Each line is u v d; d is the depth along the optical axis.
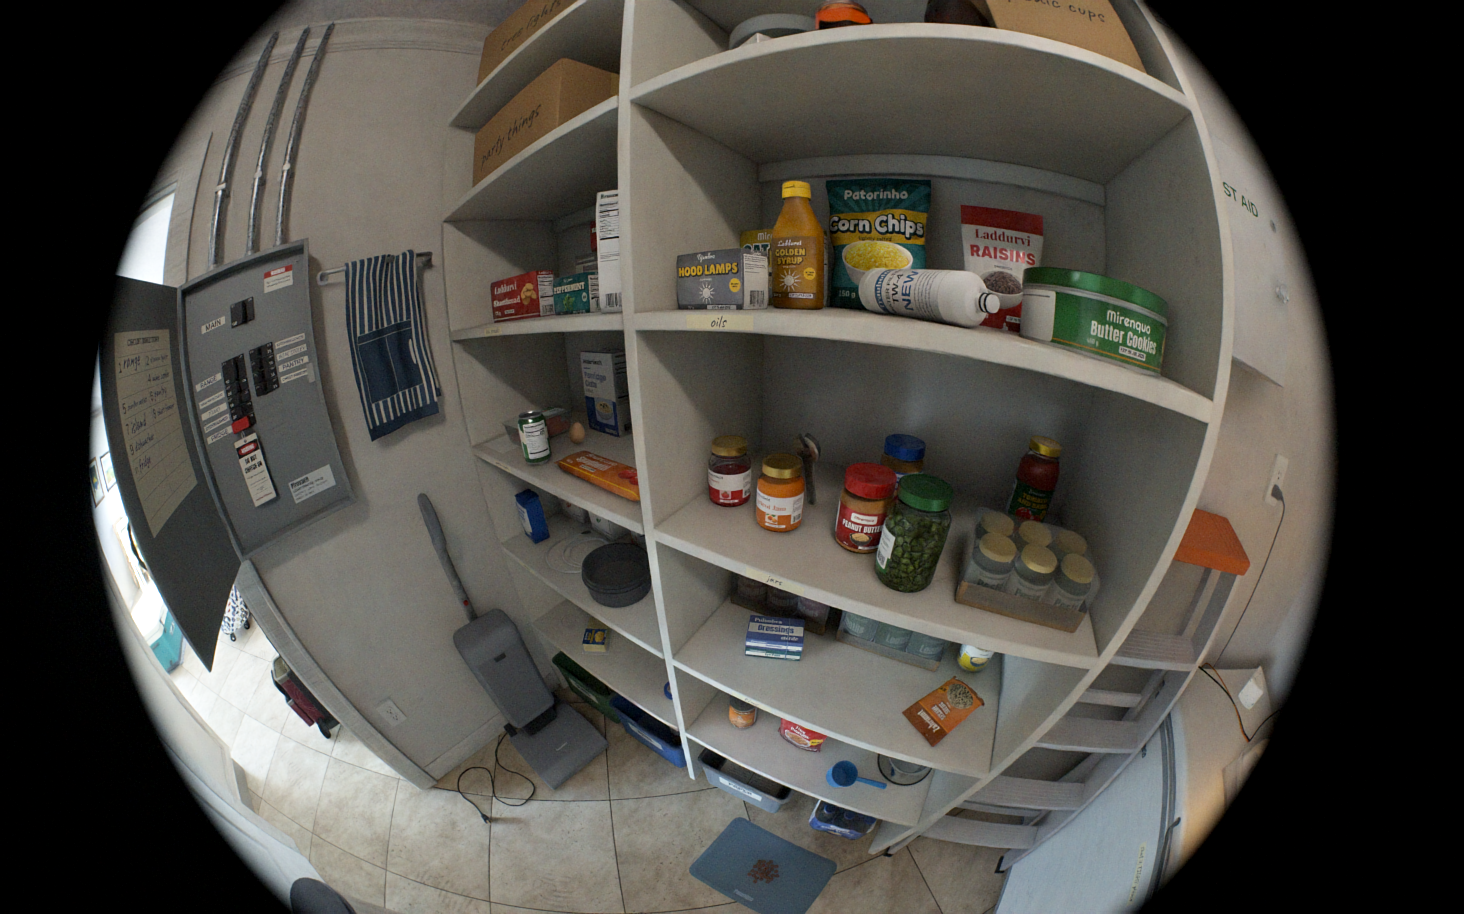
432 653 0.901
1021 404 0.542
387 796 0.670
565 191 0.711
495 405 0.982
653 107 0.373
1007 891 0.326
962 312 0.312
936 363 0.612
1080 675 0.281
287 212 0.346
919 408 0.658
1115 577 0.283
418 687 0.845
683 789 1.000
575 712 1.210
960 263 0.523
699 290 0.457
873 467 0.515
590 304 0.652
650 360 0.513
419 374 0.764
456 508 0.961
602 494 0.692
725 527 0.590
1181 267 0.152
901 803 0.595
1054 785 0.439
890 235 0.498
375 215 0.560
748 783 0.947
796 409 0.803
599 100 0.504
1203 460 0.149
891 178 0.482
